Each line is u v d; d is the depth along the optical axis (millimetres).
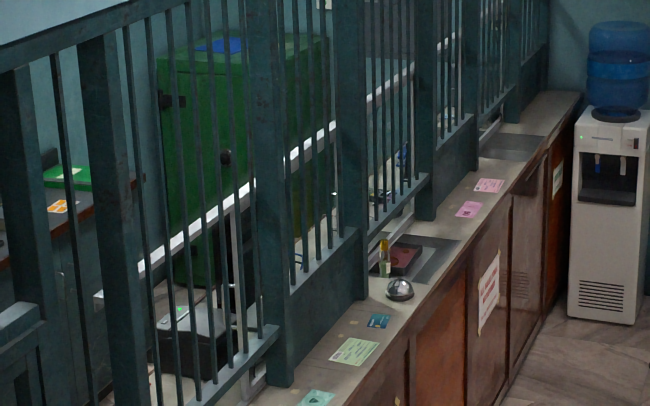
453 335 3821
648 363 5011
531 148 4849
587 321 5404
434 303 3550
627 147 5039
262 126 2701
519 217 4564
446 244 3815
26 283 1921
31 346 1897
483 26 4414
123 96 5484
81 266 2054
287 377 2915
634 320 5304
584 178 5277
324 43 2974
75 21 1919
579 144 5120
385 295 3420
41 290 1914
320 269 3071
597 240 5235
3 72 1762
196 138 2407
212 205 5662
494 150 4894
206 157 5583
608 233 5204
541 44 5359
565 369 4988
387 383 3220
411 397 3414
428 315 3504
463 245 3752
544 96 5375
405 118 5831
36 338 1908
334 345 3136
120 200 2105
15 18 1742
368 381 2966
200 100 5489
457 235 3833
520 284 4711
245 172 5524
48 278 1924
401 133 3629
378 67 5797
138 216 4892
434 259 3710
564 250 5561
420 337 3471
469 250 3771
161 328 2979
